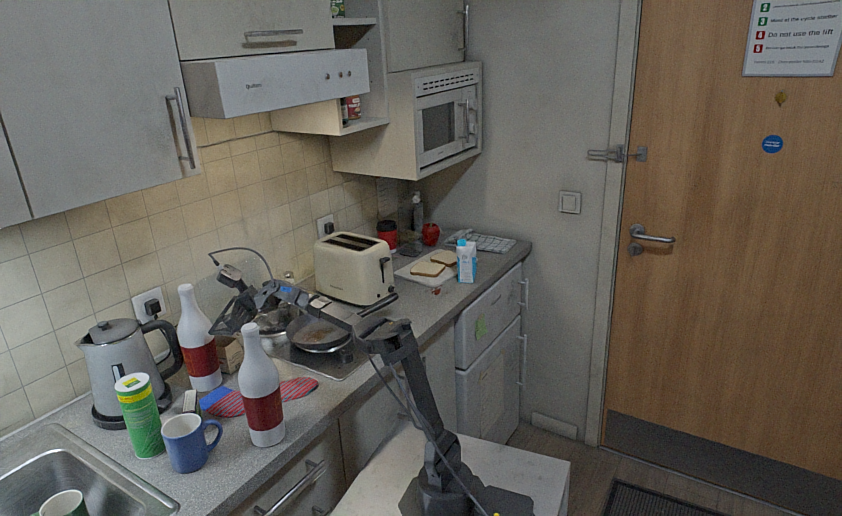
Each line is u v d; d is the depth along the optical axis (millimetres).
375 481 1340
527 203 2234
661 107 1849
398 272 2034
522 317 2438
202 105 1189
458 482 1169
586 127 2004
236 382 1457
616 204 2026
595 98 1953
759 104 1694
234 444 1237
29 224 1262
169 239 1565
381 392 1563
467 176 2344
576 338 2326
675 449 2252
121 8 1058
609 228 2071
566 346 2366
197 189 1612
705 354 2052
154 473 1166
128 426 1178
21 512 1214
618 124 1928
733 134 1761
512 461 1378
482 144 2254
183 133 1170
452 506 1179
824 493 1987
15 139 949
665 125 1861
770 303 1870
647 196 1972
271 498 1252
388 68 1794
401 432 1495
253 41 1325
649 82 1843
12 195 960
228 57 1307
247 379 1154
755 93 1690
